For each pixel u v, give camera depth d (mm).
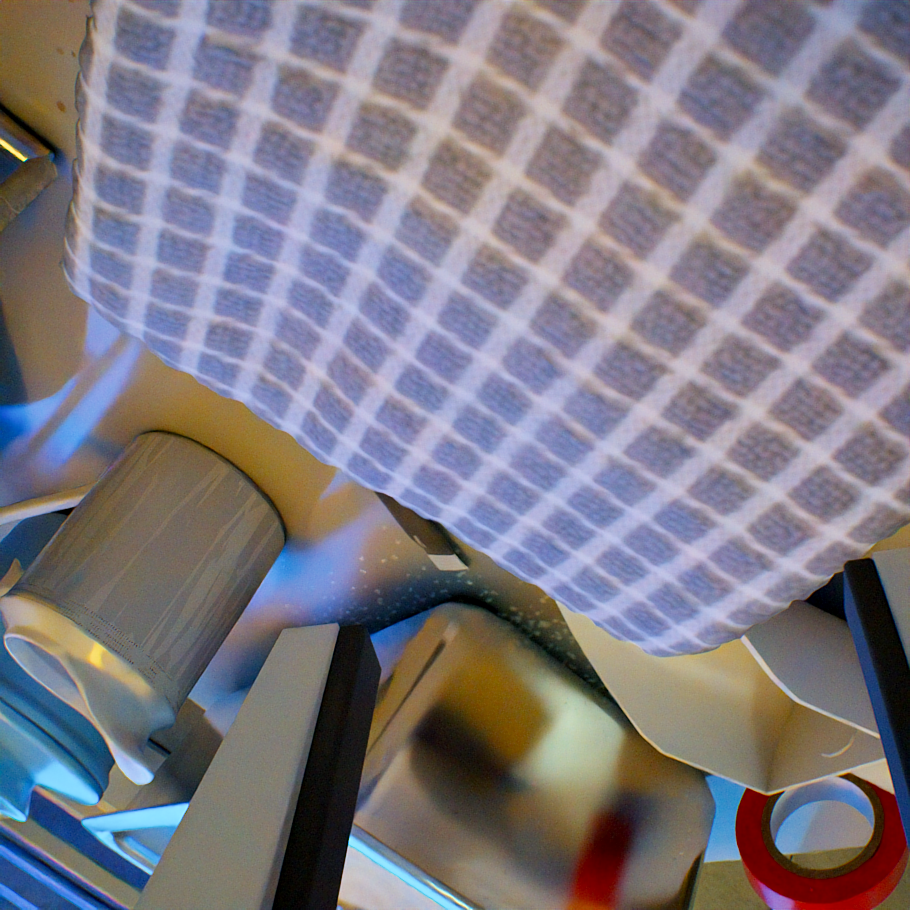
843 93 121
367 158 156
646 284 151
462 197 155
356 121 151
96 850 810
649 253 148
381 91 147
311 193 164
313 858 62
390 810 332
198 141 162
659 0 124
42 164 299
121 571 367
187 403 380
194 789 463
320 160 158
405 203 159
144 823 458
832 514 167
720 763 320
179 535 379
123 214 180
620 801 377
